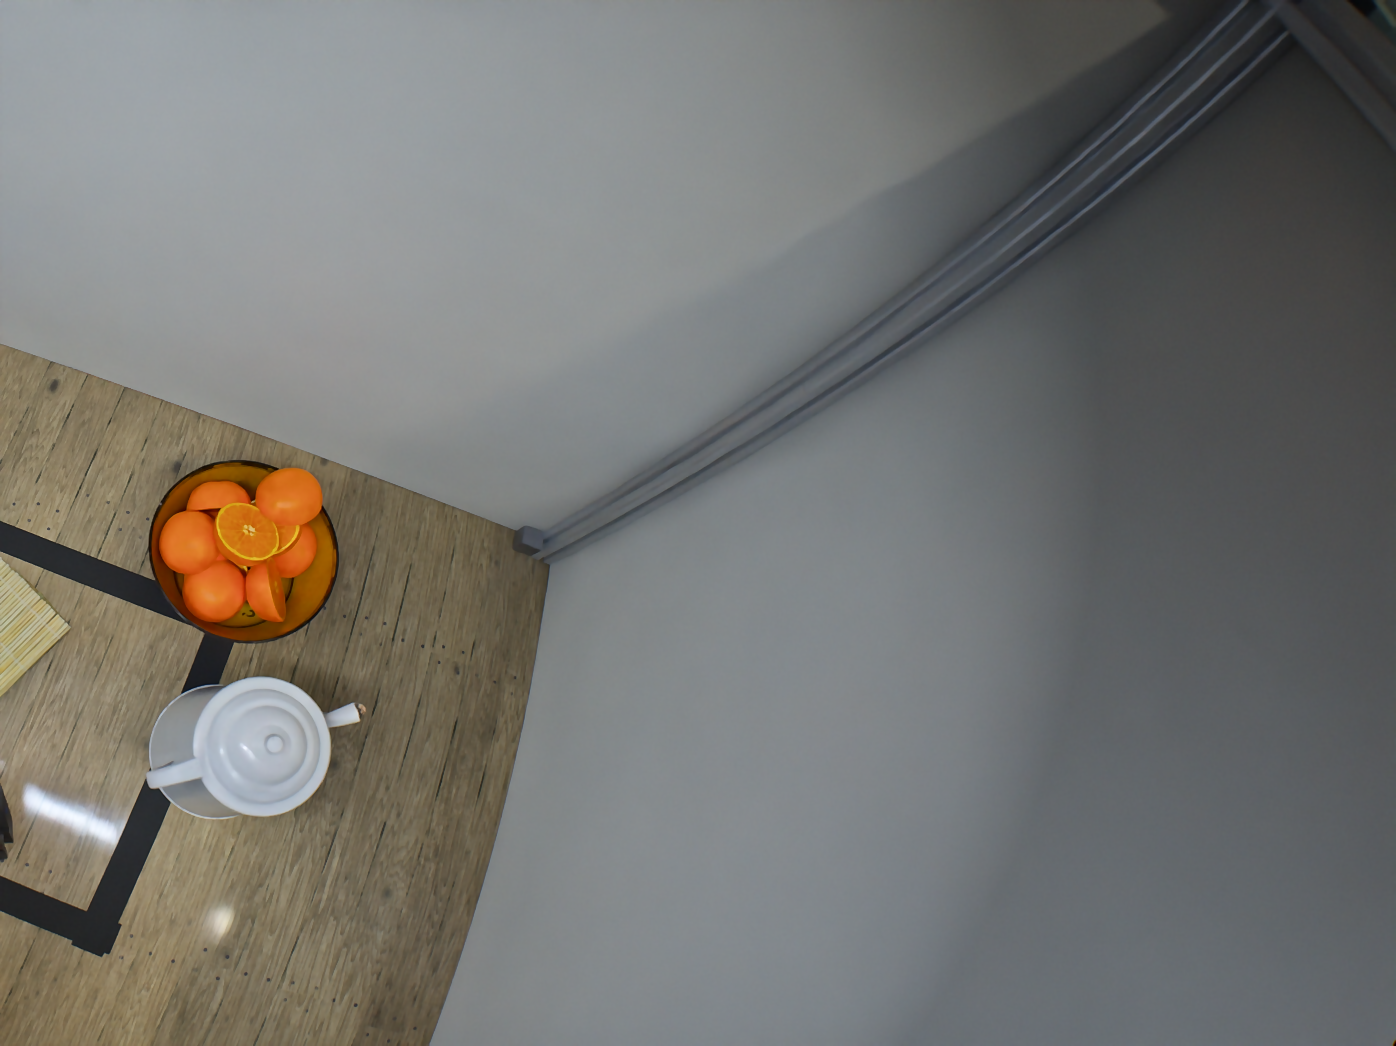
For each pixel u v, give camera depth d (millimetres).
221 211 602
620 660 596
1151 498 141
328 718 589
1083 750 147
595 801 541
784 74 281
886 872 234
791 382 435
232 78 480
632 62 331
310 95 465
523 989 499
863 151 281
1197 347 120
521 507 786
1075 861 130
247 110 499
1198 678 98
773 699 383
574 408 606
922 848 218
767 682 395
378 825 692
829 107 277
